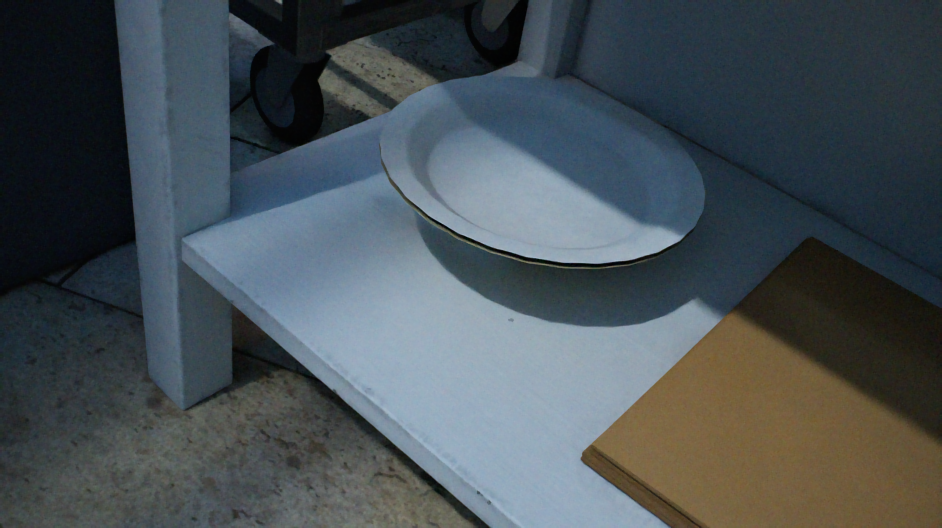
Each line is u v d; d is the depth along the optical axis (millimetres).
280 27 864
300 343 545
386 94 1088
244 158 946
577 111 676
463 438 507
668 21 766
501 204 588
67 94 690
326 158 687
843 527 479
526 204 593
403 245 624
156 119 541
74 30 666
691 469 493
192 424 683
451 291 597
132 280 787
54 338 724
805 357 576
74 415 673
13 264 737
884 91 672
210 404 700
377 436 703
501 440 510
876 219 714
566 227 581
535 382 547
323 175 670
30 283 765
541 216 585
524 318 588
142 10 504
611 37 808
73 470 638
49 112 687
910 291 648
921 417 552
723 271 660
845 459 516
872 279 651
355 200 653
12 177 694
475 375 544
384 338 555
